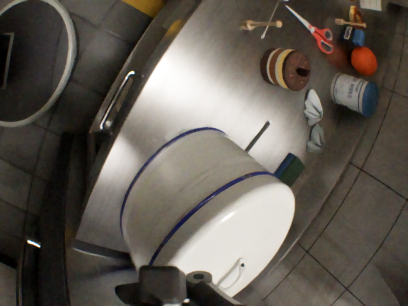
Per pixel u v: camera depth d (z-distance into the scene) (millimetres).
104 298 355
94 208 436
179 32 377
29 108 750
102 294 362
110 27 996
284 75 419
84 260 418
